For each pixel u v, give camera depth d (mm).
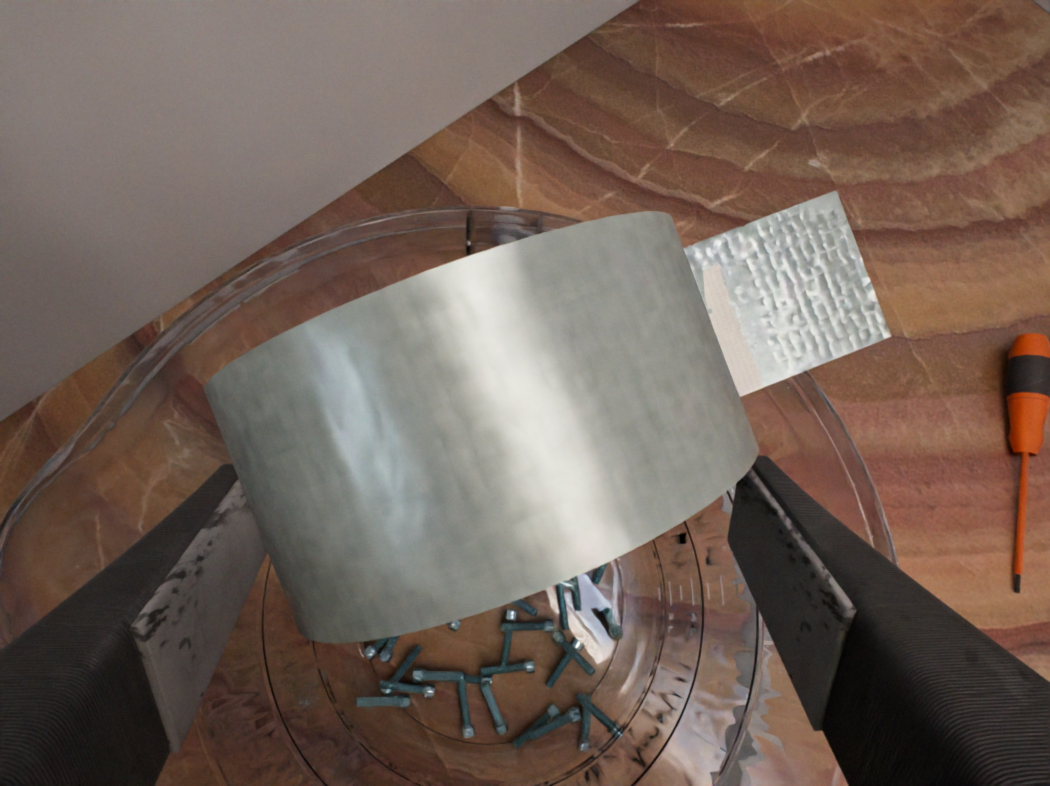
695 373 88
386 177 592
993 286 566
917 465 515
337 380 77
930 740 60
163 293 529
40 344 484
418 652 455
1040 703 59
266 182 513
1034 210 591
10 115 351
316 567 84
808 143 611
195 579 82
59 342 495
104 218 439
